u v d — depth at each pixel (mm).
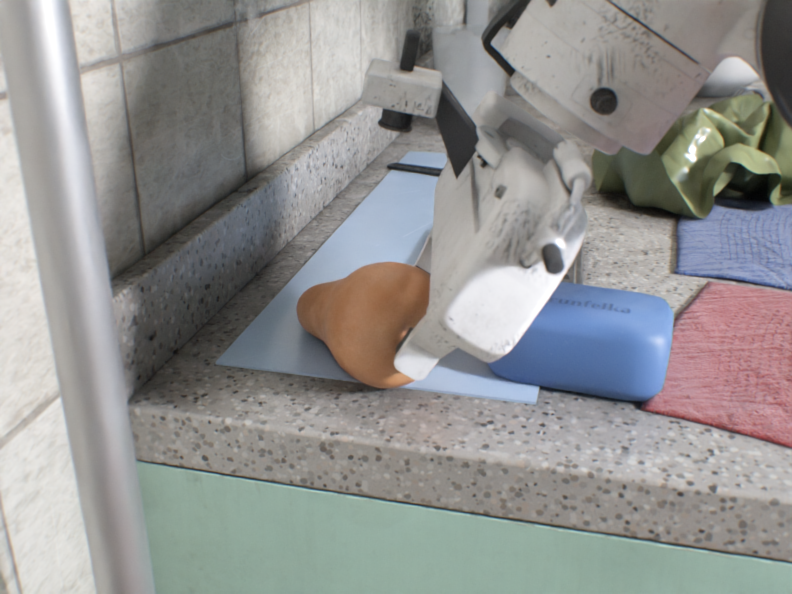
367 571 472
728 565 414
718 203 765
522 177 366
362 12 883
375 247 677
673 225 722
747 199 783
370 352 449
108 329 312
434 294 388
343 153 806
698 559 417
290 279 626
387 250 671
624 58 374
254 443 458
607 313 470
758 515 399
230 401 474
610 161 802
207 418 460
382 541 462
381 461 441
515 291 361
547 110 400
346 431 446
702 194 730
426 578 464
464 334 368
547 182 376
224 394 481
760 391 475
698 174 745
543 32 389
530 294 361
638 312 471
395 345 448
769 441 433
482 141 422
